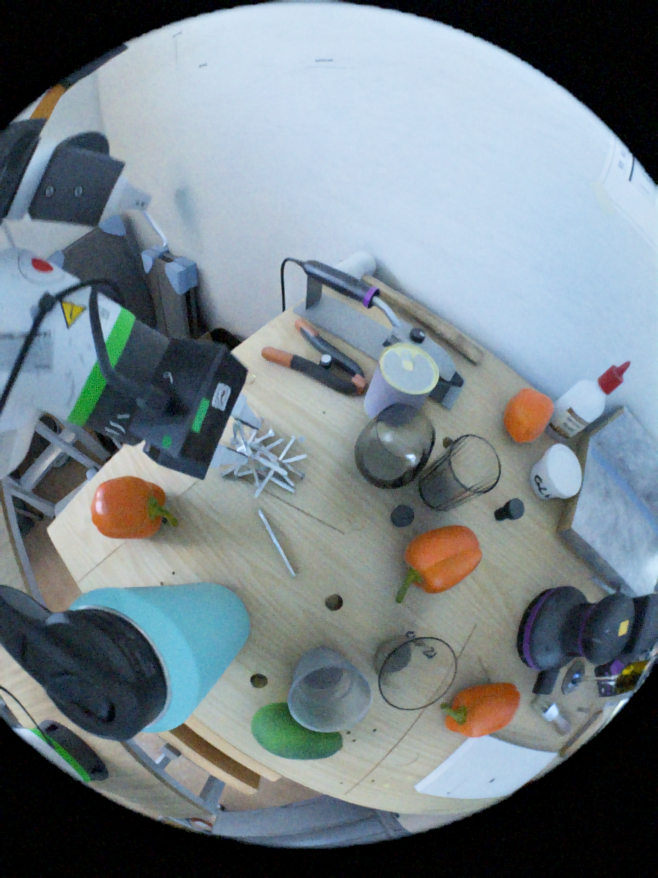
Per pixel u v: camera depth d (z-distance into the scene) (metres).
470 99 0.194
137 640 0.100
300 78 0.289
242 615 0.258
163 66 0.311
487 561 0.326
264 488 0.365
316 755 0.174
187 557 0.321
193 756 0.194
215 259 0.917
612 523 0.303
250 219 0.674
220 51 0.256
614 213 0.171
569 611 0.231
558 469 0.330
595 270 0.257
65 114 0.412
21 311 0.124
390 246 0.499
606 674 0.177
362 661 0.273
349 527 0.347
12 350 0.127
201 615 0.164
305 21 0.146
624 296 0.239
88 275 1.069
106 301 0.184
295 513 0.352
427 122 0.268
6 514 0.366
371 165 0.387
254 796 0.553
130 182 0.855
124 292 1.277
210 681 0.129
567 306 0.333
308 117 0.362
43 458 0.970
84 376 0.167
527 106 0.144
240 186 0.599
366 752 0.210
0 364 0.126
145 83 0.381
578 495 0.330
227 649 0.175
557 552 0.325
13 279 0.115
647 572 0.250
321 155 0.422
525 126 0.177
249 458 0.341
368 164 0.389
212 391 0.161
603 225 0.201
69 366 0.158
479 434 0.410
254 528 0.342
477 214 0.342
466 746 0.192
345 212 0.500
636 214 0.137
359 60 0.215
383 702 0.246
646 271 0.181
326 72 0.260
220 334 1.172
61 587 0.946
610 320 0.282
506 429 0.397
